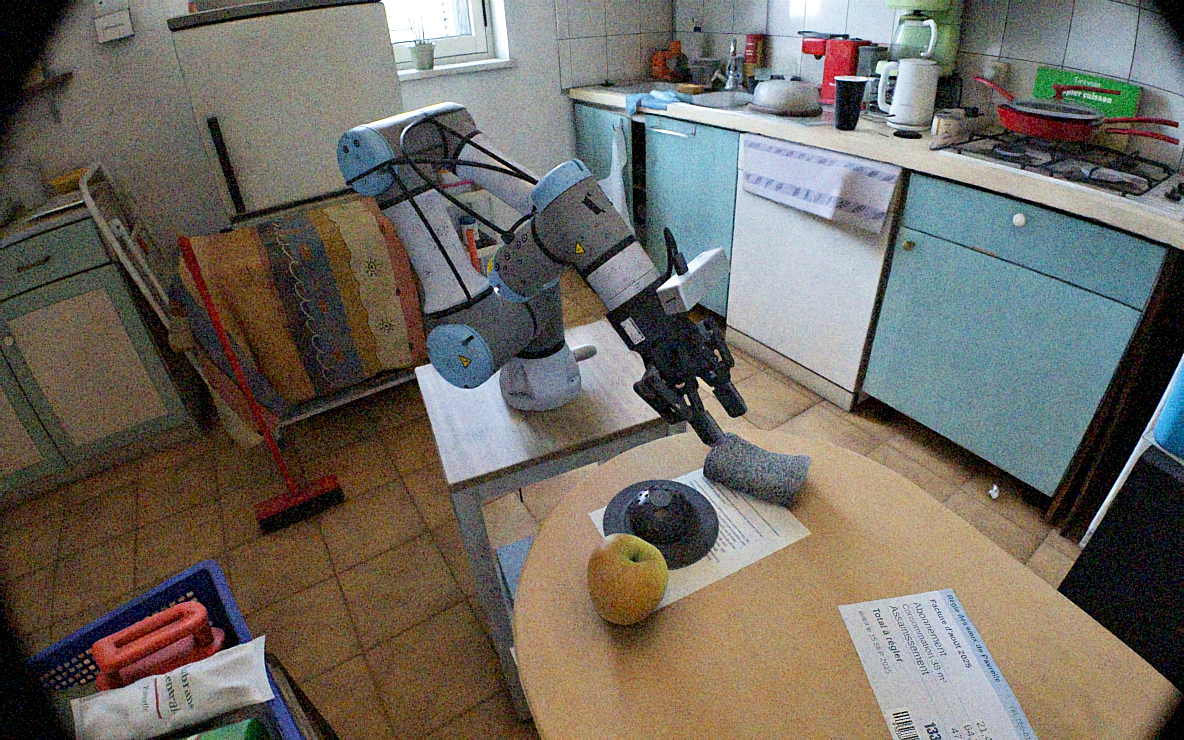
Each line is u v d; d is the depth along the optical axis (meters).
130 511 1.619
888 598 0.473
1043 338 1.288
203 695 0.495
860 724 0.387
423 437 1.885
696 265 0.510
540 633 0.463
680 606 0.479
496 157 0.643
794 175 1.730
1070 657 0.409
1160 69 1.248
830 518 0.552
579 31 2.479
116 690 0.485
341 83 1.565
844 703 0.401
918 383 1.633
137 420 1.752
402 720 1.117
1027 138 1.380
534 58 2.431
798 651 0.439
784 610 0.471
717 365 0.589
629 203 2.428
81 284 1.500
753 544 0.530
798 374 2.032
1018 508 1.510
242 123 1.465
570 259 0.565
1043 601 0.455
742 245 2.038
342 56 1.534
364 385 1.710
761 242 1.957
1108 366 1.178
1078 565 0.903
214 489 1.700
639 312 0.532
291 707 0.702
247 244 1.415
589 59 2.568
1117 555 0.834
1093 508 1.483
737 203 1.987
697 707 0.407
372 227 1.455
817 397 1.983
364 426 1.946
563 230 0.535
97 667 0.582
